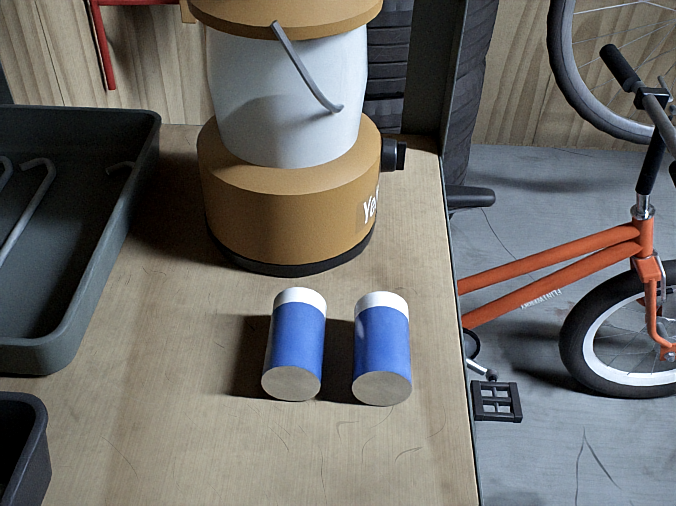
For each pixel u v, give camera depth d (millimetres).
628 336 1597
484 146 2199
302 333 369
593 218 1930
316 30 337
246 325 414
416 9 508
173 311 422
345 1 346
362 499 331
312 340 370
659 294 1224
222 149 419
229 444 352
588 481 1315
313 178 402
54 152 543
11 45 653
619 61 1126
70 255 453
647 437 1391
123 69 973
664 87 1147
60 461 343
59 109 526
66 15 773
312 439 356
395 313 383
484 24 1396
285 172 402
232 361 393
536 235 1868
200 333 409
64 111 527
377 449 352
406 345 373
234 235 434
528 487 1303
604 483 1312
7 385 377
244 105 376
